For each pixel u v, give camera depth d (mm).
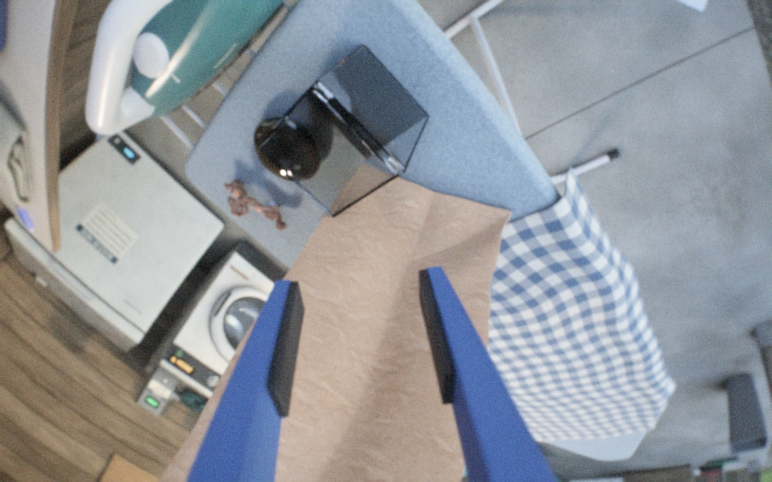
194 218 1894
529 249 383
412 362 244
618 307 400
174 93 316
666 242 1296
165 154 1789
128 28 183
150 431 1844
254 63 316
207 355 1733
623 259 399
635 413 580
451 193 363
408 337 263
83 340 1734
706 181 1061
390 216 348
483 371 58
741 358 1612
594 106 1043
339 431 217
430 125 316
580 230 346
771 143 864
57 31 315
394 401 227
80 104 1331
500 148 312
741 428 1505
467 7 953
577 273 383
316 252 293
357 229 317
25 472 1220
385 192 359
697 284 1381
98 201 1524
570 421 666
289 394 67
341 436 216
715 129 929
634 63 904
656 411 551
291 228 474
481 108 291
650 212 1233
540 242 371
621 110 1019
